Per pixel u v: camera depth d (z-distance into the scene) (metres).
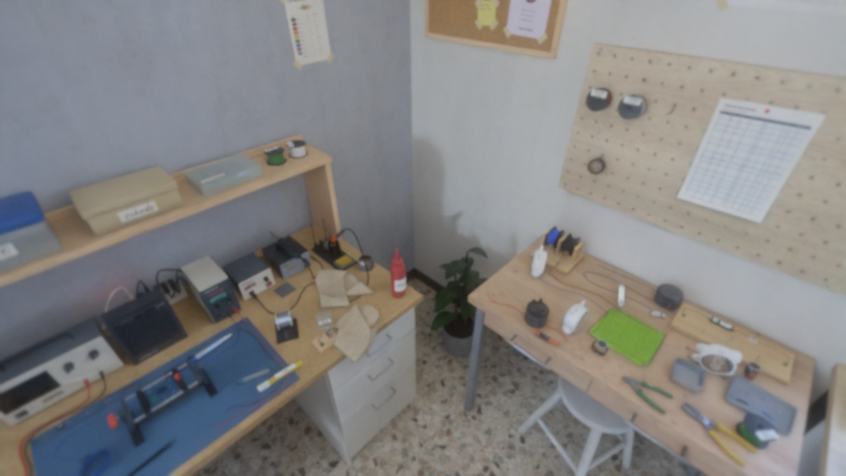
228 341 1.178
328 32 1.390
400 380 1.548
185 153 1.216
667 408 1.000
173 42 1.074
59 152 0.998
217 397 1.030
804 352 1.140
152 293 1.107
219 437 0.945
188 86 1.145
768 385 1.053
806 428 1.168
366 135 1.724
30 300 1.086
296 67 1.359
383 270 1.446
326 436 1.655
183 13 1.062
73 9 0.908
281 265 1.357
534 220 1.632
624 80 1.138
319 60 1.409
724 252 1.174
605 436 1.687
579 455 1.623
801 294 1.083
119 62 1.009
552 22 1.222
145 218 1.037
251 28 1.202
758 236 1.072
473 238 1.956
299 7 1.279
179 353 1.145
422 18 1.583
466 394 1.711
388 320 1.251
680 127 1.090
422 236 2.265
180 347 1.162
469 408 1.749
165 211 1.067
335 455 1.621
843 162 0.893
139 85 1.059
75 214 1.055
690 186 1.134
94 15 0.938
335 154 1.643
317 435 1.688
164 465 0.893
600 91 1.152
